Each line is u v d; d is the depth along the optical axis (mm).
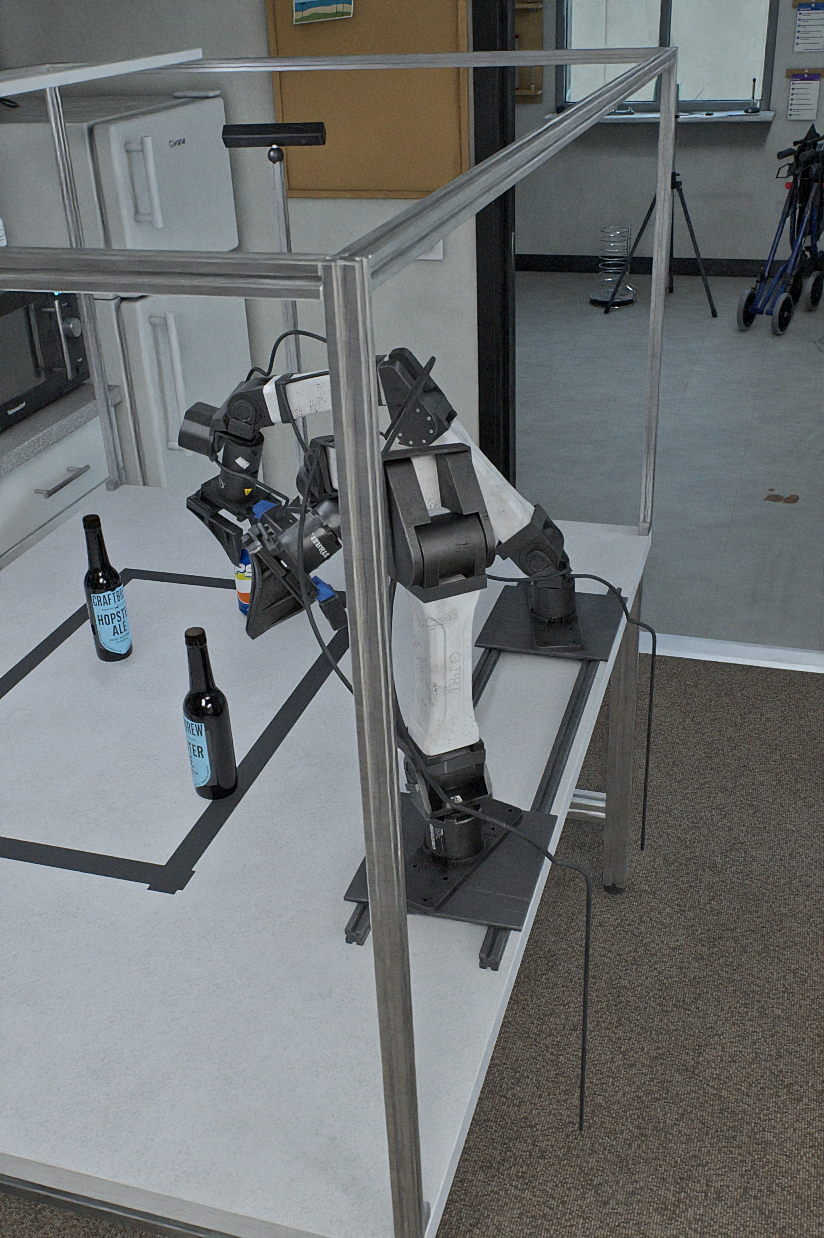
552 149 1033
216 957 1289
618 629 1873
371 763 762
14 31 3120
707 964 2357
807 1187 1927
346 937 1295
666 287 7047
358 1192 1036
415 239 712
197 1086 1141
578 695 1680
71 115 2712
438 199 775
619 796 2435
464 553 1185
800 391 5325
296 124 2011
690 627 3524
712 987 2305
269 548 1396
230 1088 1137
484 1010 1208
